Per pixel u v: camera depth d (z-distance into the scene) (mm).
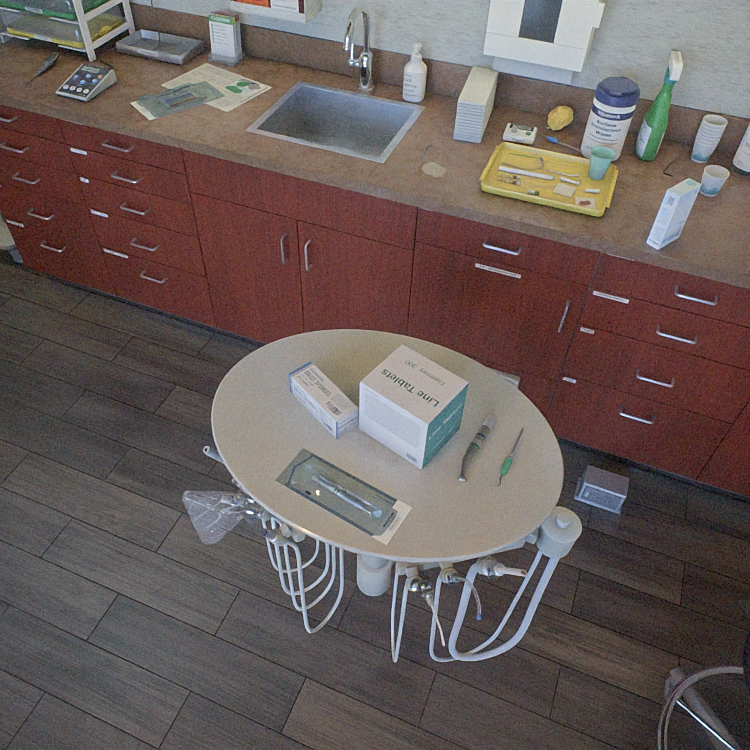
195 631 1928
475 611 1978
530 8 1938
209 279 2430
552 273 1847
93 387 2534
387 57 2190
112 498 2216
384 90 2219
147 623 1941
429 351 1508
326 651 1896
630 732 1767
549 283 1873
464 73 2129
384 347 1515
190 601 1987
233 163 2018
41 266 2791
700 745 1749
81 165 2281
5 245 2897
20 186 2485
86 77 2184
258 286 2353
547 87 2060
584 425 2199
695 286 1708
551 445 1339
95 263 2631
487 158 1944
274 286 2321
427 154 1954
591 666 1878
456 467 1301
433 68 2156
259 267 2285
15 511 2178
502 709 1800
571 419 2203
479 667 1872
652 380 1925
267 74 2285
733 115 1928
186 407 2476
